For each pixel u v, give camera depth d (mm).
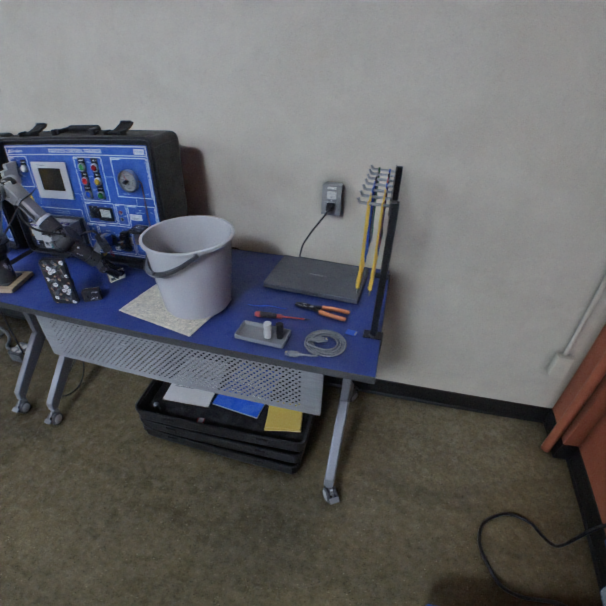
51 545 1212
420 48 1025
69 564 1168
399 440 1685
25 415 1679
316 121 1223
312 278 1326
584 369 1495
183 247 1214
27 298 1203
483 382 1722
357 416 1792
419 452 1634
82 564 1174
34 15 1166
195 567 1209
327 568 1231
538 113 1047
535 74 987
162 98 1281
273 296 1262
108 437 1622
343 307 1224
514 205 1231
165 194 1203
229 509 1394
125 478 1467
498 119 1088
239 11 1063
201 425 1448
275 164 1345
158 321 1120
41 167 1221
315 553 1273
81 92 1322
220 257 1047
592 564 1210
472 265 1399
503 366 1641
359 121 1193
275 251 1565
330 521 1373
